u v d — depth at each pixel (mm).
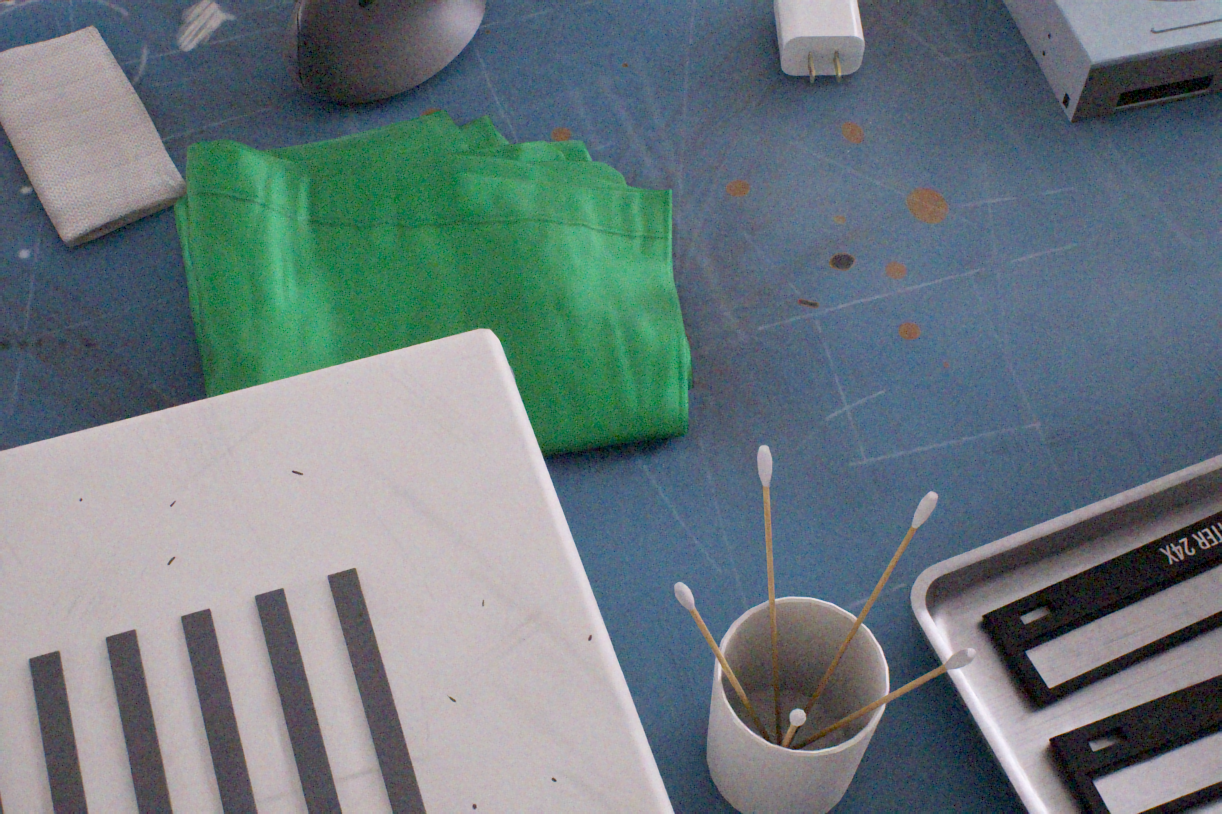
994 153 821
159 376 743
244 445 489
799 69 843
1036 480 721
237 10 865
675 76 846
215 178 761
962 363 754
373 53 817
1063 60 826
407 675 451
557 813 431
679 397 721
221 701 445
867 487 718
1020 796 619
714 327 762
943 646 651
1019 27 865
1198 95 842
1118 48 804
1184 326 767
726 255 785
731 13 870
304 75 810
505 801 433
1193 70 824
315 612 461
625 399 717
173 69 842
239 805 430
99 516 476
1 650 453
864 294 774
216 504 479
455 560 470
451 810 431
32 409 732
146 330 756
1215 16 816
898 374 750
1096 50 803
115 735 441
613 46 856
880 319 766
